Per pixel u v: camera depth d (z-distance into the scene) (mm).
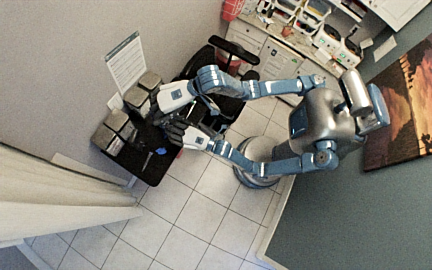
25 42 272
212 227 1701
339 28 1620
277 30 1623
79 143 690
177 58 1196
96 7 412
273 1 1622
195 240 1622
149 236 1543
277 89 936
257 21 1609
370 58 1420
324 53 1534
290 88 952
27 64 308
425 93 656
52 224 341
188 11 926
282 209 1767
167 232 1595
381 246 599
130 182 1580
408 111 756
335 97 826
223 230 1710
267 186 1834
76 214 467
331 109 797
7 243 218
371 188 858
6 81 270
